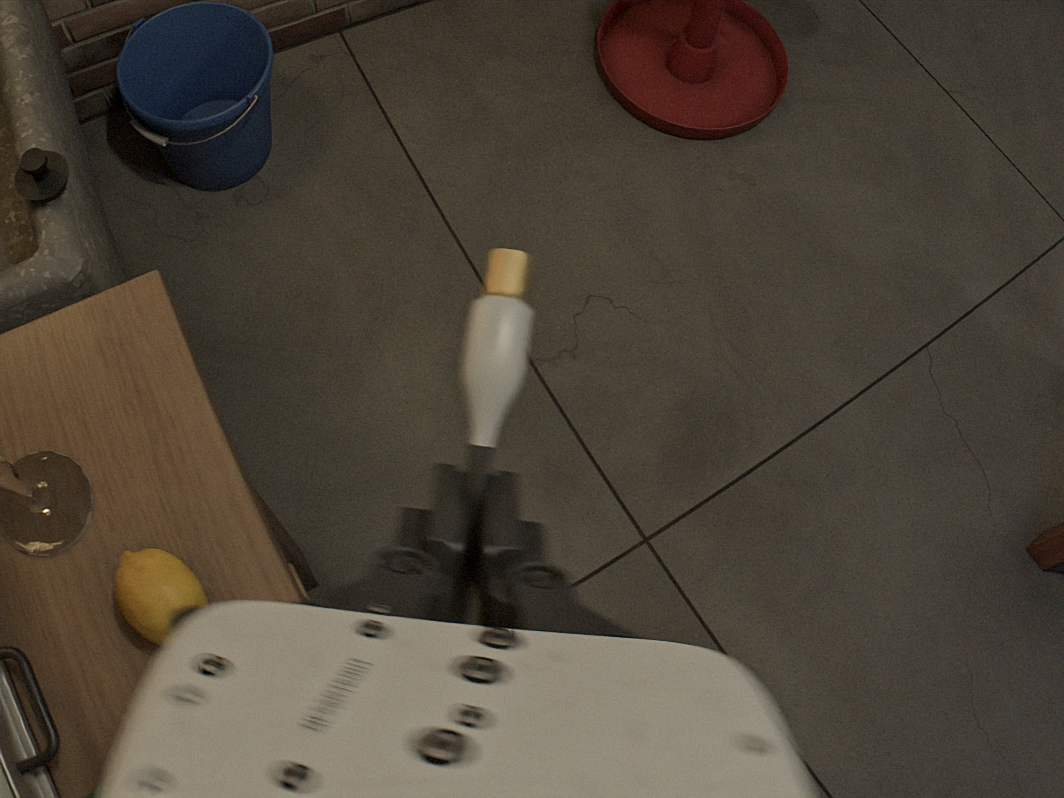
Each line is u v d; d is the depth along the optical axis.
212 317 1.488
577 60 2.054
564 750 0.107
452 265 1.671
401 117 1.850
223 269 1.549
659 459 1.526
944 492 1.593
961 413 1.706
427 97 1.896
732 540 1.462
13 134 0.715
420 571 0.165
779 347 1.716
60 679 0.440
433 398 1.504
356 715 0.105
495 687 0.119
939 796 1.238
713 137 1.982
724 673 0.137
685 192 1.894
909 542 1.519
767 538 1.476
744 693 0.132
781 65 2.139
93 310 0.599
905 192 2.026
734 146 2.000
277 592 0.518
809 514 1.518
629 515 1.454
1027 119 2.268
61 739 0.417
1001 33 2.460
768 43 2.196
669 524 1.459
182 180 1.620
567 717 0.115
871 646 1.387
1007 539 1.555
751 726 0.123
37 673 0.437
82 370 0.570
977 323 1.847
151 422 0.563
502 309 0.218
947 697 1.349
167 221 1.575
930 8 2.453
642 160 1.921
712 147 1.985
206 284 1.522
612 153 1.915
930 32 2.390
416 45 1.977
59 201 0.686
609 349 1.637
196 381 0.590
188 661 0.108
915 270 1.898
